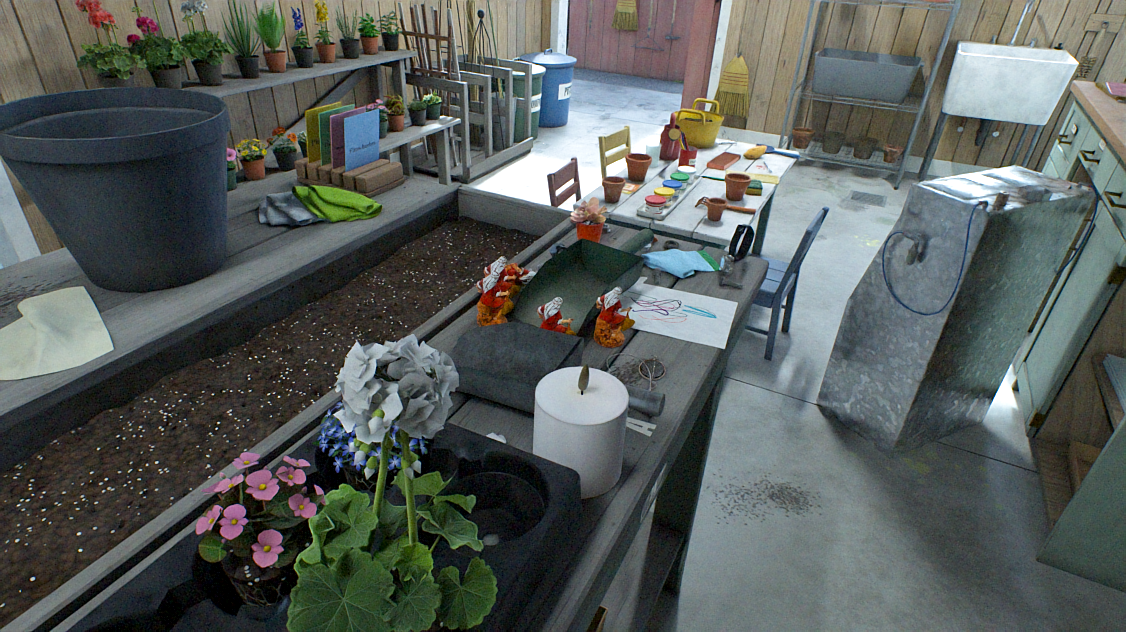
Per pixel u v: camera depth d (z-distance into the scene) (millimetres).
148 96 1099
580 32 7196
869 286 2021
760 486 1960
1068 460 1940
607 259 1080
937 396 2020
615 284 986
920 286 1867
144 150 887
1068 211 1817
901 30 4289
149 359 896
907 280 1900
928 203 1796
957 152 4451
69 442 816
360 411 373
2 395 800
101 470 777
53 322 908
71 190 892
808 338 2684
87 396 835
